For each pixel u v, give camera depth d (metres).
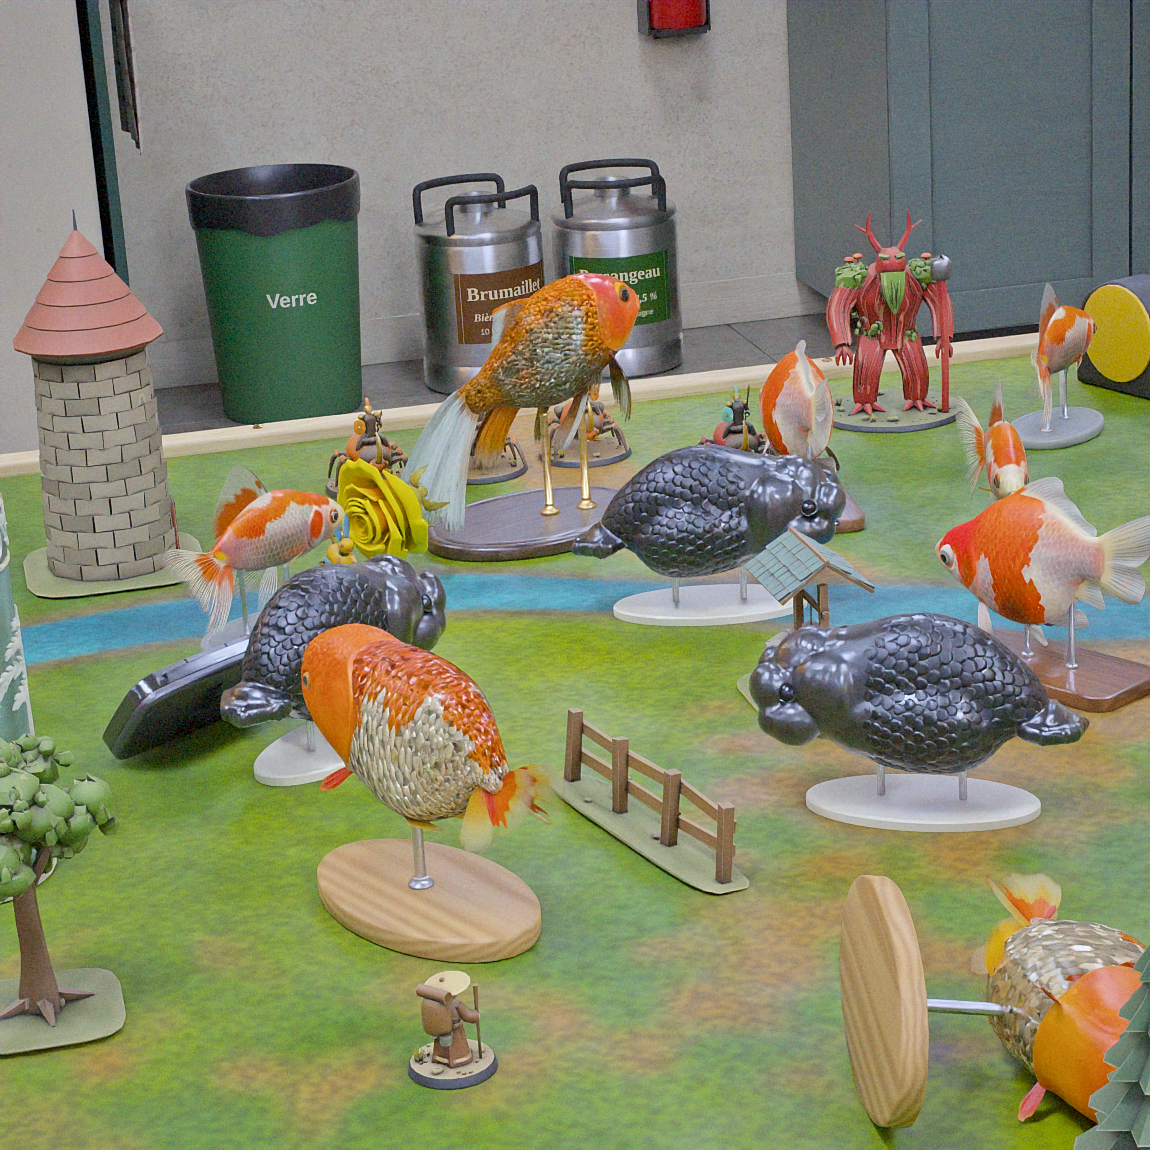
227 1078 0.868
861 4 4.977
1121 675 1.130
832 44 5.164
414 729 0.925
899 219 4.960
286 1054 0.881
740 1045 0.869
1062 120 4.985
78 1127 0.845
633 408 1.585
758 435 1.453
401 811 0.944
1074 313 1.477
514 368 1.339
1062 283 5.068
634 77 5.392
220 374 5.083
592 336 1.341
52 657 1.245
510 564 1.332
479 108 5.340
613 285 1.348
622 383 1.364
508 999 0.907
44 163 4.551
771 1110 0.830
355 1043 0.885
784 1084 0.844
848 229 5.211
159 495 1.341
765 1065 0.856
